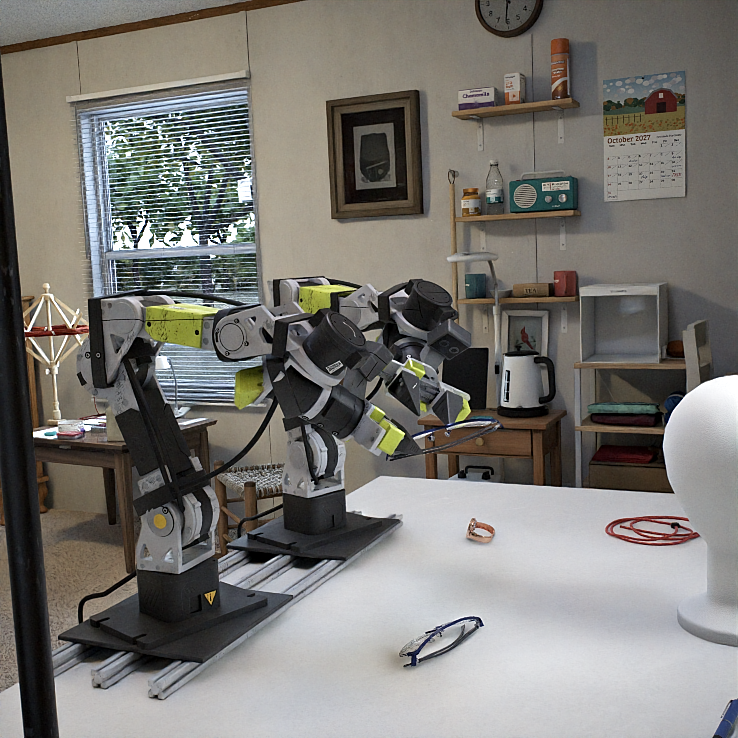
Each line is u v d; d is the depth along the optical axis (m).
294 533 1.448
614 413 3.320
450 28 3.564
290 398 1.023
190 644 1.061
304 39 3.828
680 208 3.294
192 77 4.077
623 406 3.244
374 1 3.680
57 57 4.375
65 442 3.716
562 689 0.971
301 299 1.395
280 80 3.898
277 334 1.002
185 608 1.113
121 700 0.988
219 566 1.354
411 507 1.704
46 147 4.470
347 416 1.053
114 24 4.201
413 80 3.652
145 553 3.930
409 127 3.651
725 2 3.153
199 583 1.126
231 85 4.000
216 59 4.015
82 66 4.321
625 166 3.350
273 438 4.131
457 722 0.911
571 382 3.536
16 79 4.496
